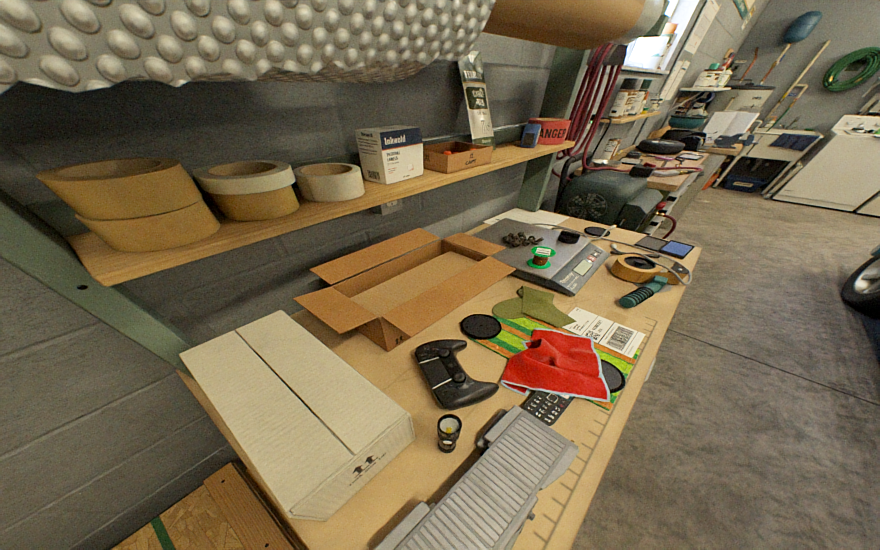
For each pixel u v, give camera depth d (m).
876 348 1.604
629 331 0.638
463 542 0.319
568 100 0.894
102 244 0.330
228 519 0.644
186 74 0.140
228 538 0.630
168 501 0.759
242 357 0.412
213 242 0.338
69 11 0.104
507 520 0.335
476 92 0.693
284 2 0.140
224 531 0.639
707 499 1.007
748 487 1.039
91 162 0.310
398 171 0.532
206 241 0.340
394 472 0.404
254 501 0.672
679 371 1.454
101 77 0.123
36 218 0.311
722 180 4.332
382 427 0.332
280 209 0.396
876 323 1.774
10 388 0.412
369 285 0.641
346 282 0.585
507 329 0.634
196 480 0.792
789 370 1.470
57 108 0.314
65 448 0.508
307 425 0.333
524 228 0.960
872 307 1.767
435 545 0.316
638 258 0.821
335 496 0.327
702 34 1.978
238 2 0.129
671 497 1.010
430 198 0.852
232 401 0.356
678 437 1.182
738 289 2.046
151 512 0.737
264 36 0.146
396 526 0.329
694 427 1.218
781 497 1.016
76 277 0.312
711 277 2.168
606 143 1.775
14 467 0.468
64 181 0.255
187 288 0.508
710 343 1.615
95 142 0.346
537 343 0.593
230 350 0.422
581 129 1.214
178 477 0.738
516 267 0.762
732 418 1.253
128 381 0.522
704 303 1.909
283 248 0.601
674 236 2.741
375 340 0.586
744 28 2.999
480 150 0.629
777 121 3.576
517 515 0.339
